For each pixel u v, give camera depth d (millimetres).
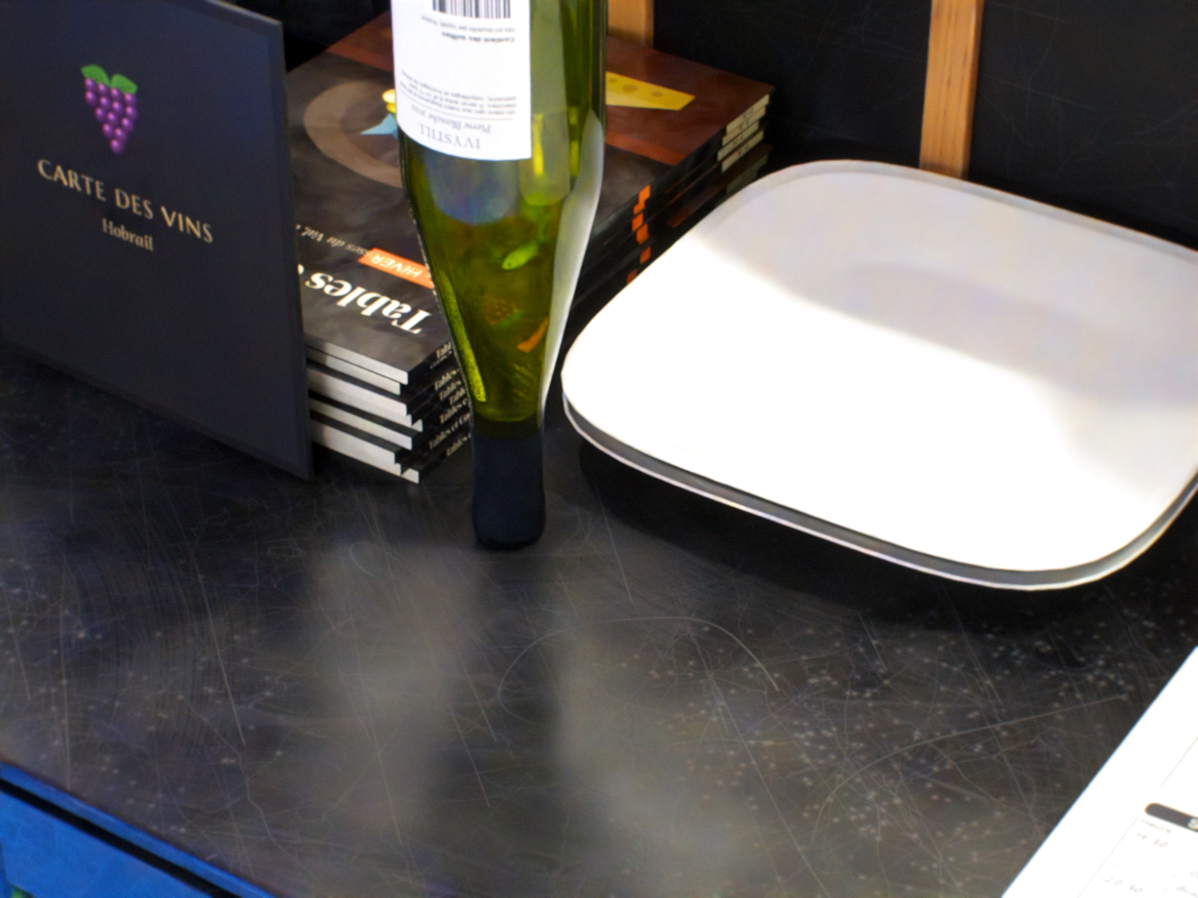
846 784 1035
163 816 1020
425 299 1200
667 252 1274
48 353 1253
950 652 1097
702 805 1025
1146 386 1208
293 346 1150
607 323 1227
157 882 1027
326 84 1357
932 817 1020
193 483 1187
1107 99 1289
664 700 1073
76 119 1161
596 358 1207
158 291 1185
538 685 1080
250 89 1089
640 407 1185
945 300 1269
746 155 1365
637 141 1312
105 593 1126
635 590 1128
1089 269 1277
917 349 1237
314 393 1198
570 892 989
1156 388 1204
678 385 1206
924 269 1291
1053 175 1326
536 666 1089
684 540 1155
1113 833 954
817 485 1140
